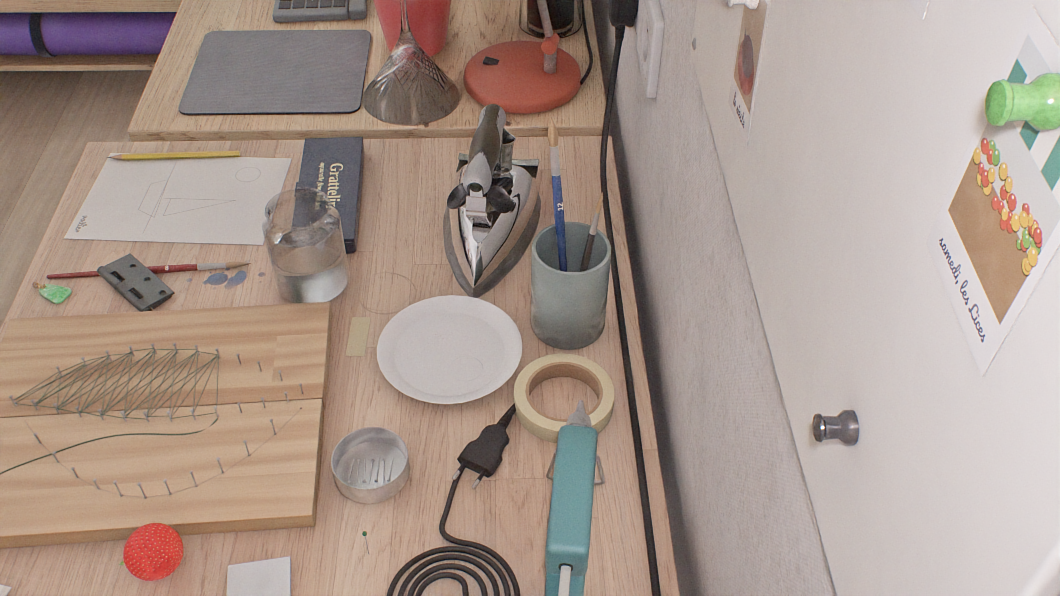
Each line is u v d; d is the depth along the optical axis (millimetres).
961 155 297
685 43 782
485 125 980
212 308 955
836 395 411
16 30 2367
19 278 2070
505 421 871
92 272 1008
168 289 987
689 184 774
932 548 322
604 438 870
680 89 806
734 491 640
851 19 387
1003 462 275
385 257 1032
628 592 768
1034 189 256
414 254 1035
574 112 1214
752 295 585
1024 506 265
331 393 905
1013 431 270
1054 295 249
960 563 303
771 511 552
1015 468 269
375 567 782
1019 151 263
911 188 333
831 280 415
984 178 282
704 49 662
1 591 764
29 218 2203
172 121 1199
